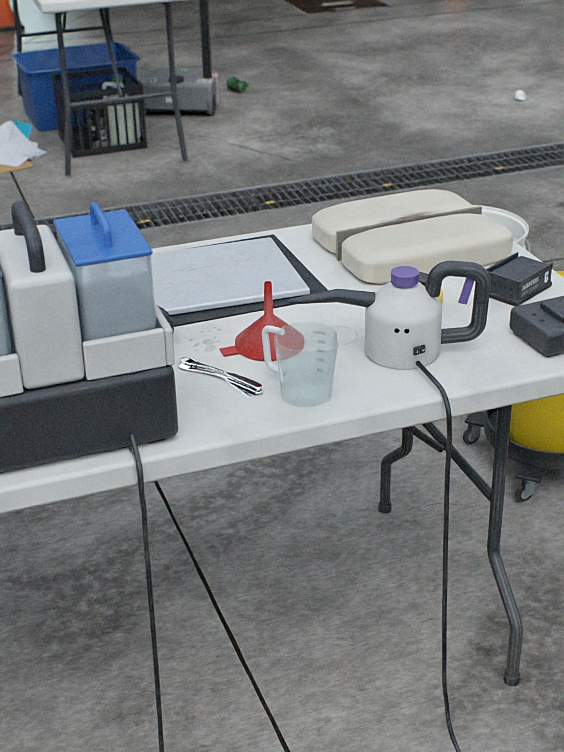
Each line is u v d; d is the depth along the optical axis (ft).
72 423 5.691
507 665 7.783
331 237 7.815
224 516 9.505
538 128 17.766
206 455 5.937
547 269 7.284
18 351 5.470
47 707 7.741
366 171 16.309
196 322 7.083
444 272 6.424
